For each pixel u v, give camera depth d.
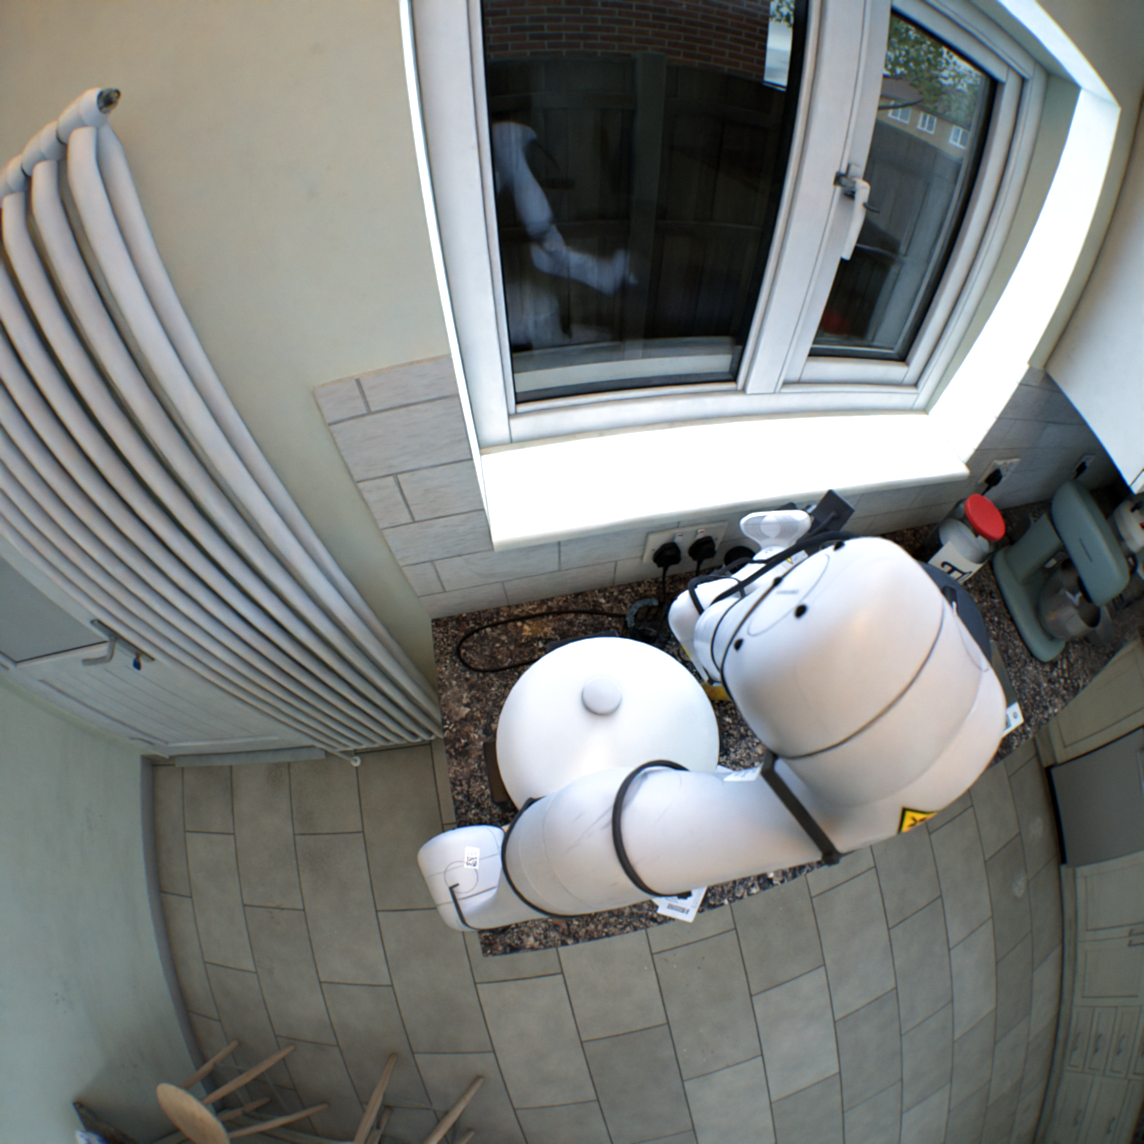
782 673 0.140
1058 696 0.747
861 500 0.842
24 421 0.230
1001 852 1.257
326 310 0.367
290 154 0.225
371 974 1.196
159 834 1.362
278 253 0.300
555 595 0.916
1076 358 0.449
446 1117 0.708
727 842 0.196
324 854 1.420
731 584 0.466
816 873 1.365
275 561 0.534
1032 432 0.724
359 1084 0.912
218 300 0.313
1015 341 0.548
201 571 0.492
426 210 0.319
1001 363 0.606
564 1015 1.148
